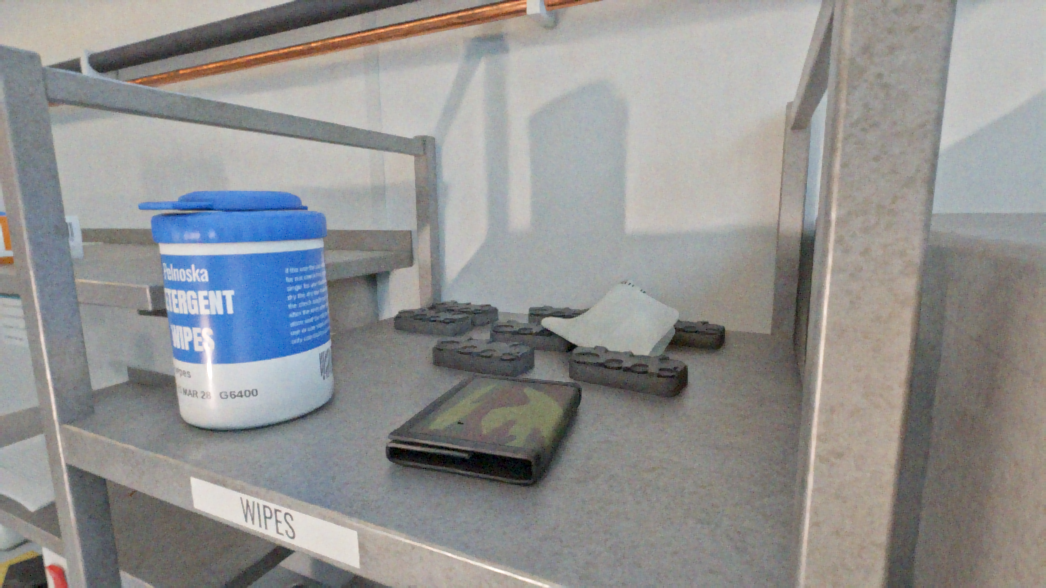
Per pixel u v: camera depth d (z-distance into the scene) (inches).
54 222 14.21
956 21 19.76
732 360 19.79
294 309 14.18
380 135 26.20
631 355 18.17
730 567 8.41
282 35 34.58
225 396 13.60
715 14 23.27
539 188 28.24
